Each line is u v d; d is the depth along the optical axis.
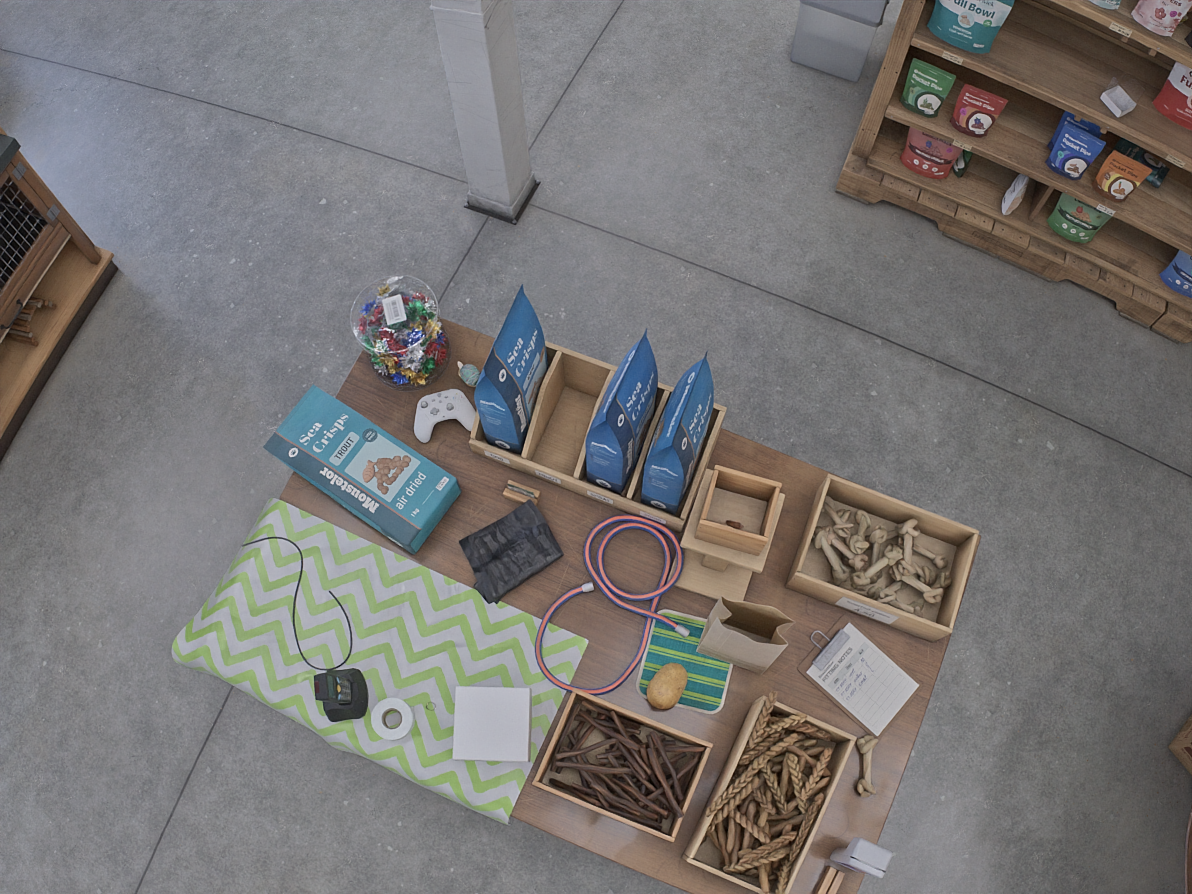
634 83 3.394
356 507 2.001
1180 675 2.624
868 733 1.913
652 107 3.352
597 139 3.300
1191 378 2.977
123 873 2.452
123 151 3.338
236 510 2.836
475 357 2.216
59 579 2.759
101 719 2.610
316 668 1.965
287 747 2.592
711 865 1.822
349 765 2.577
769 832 1.760
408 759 1.901
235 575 2.041
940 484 2.850
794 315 3.051
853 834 1.844
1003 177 3.067
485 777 1.890
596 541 2.064
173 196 3.251
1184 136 2.397
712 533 1.674
